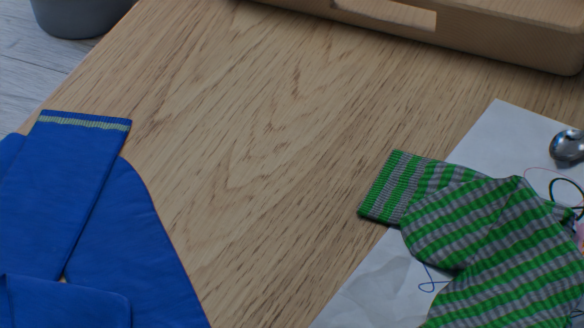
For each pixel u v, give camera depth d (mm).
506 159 742
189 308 653
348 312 649
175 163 752
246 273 675
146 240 696
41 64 2069
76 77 828
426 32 833
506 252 656
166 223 710
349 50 840
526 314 626
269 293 663
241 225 706
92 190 729
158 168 749
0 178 743
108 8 2096
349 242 691
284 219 708
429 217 689
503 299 634
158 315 650
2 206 722
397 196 714
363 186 728
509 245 658
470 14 804
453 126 770
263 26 867
